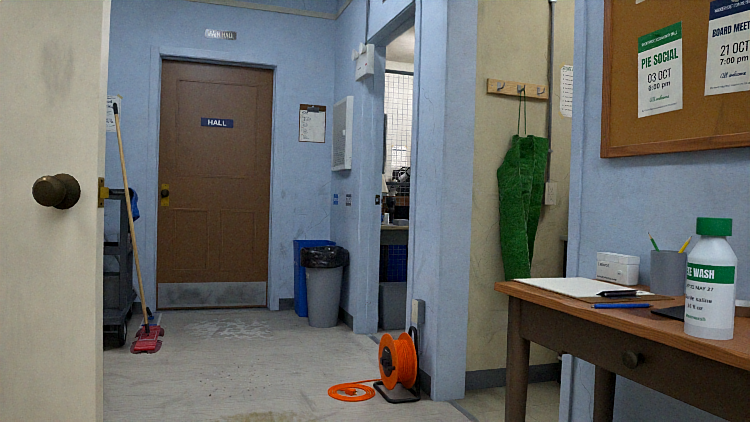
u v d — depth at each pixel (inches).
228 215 175.07
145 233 163.00
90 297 37.61
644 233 54.43
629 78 55.98
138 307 163.24
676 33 50.19
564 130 112.65
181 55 164.78
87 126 37.29
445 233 99.76
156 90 162.65
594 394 57.00
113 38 158.56
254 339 140.07
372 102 148.88
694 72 48.30
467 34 99.98
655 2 52.64
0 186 36.84
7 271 37.03
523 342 52.00
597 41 61.44
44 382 37.45
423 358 106.51
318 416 91.76
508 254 104.81
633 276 53.38
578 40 63.91
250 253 177.77
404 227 163.77
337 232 172.64
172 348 128.79
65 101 37.11
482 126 106.21
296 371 115.42
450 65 99.02
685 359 33.70
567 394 64.41
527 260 103.85
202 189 172.14
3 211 36.90
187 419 88.16
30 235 37.12
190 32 165.75
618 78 57.51
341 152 162.59
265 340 139.50
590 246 62.07
